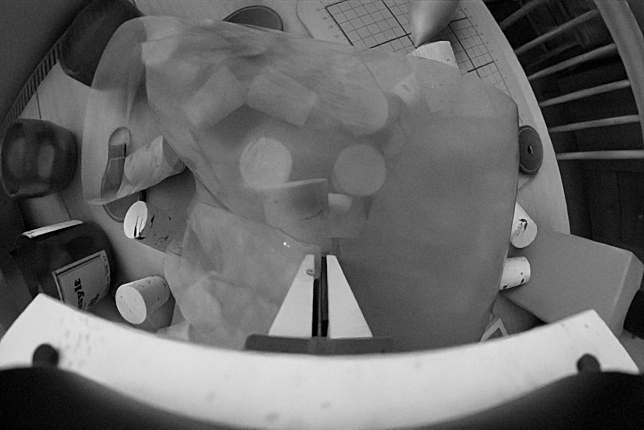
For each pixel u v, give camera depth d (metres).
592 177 0.820
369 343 0.054
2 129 0.159
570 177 1.051
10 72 0.122
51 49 0.157
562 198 0.206
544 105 0.386
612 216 0.747
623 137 0.535
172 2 0.141
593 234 0.926
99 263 0.143
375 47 0.163
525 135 0.178
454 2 0.126
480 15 0.168
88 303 0.130
